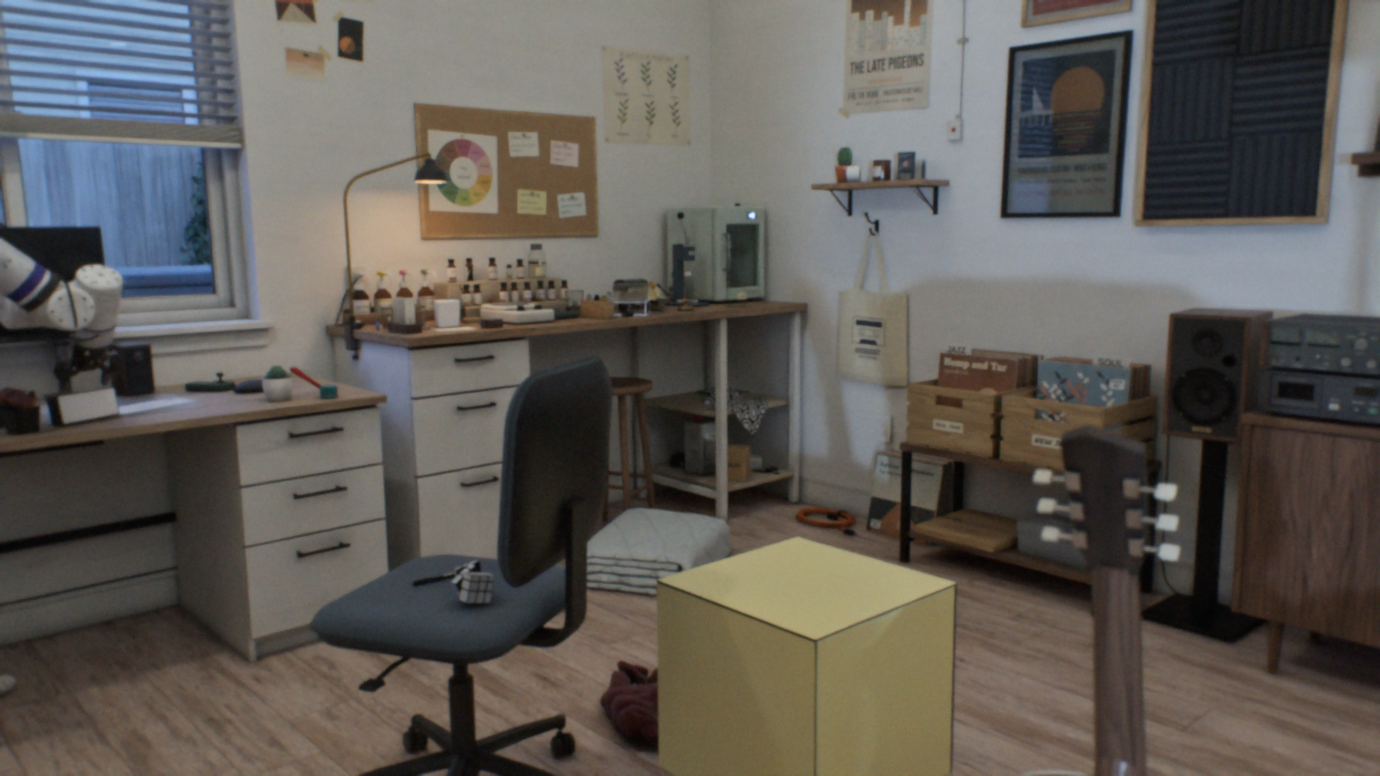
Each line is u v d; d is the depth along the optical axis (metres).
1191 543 3.496
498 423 3.625
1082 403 3.503
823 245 4.515
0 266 2.329
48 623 3.315
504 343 3.606
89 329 2.640
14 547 3.176
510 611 2.093
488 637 1.995
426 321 3.891
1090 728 2.630
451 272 3.997
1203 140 3.311
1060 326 3.749
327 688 2.898
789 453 4.704
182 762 2.517
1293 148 3.117
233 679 2.967
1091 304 3.656
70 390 3.223
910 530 4.156
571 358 4.553
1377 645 2.704
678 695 2.251
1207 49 3.259
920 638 2.161
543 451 1.957
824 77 4.411
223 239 3.680
